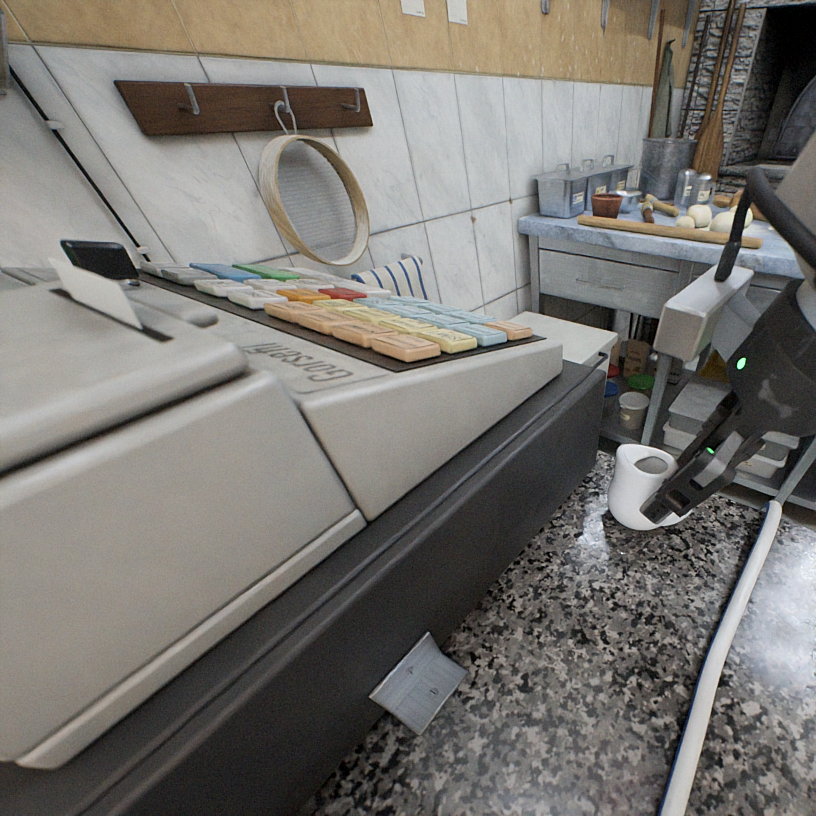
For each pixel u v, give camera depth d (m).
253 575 0.158
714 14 1.721
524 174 1.255
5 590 0.100
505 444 0.254
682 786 0.210
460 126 1.002
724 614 0.285
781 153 2.232
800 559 0.333
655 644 0.279
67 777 0.128
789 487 1.468
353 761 0.228
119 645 0.127
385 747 0.234
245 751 0.156
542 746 0.235
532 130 1.208
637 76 1.550
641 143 1.781
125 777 0.128
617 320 2.383
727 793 0.220
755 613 0.297
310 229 0.813
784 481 1.497
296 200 0.744
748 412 0.211
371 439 0.180
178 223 0.648
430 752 0.232
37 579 0.105
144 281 0.273
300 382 0.162
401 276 0.943
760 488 1.537
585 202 1.386
